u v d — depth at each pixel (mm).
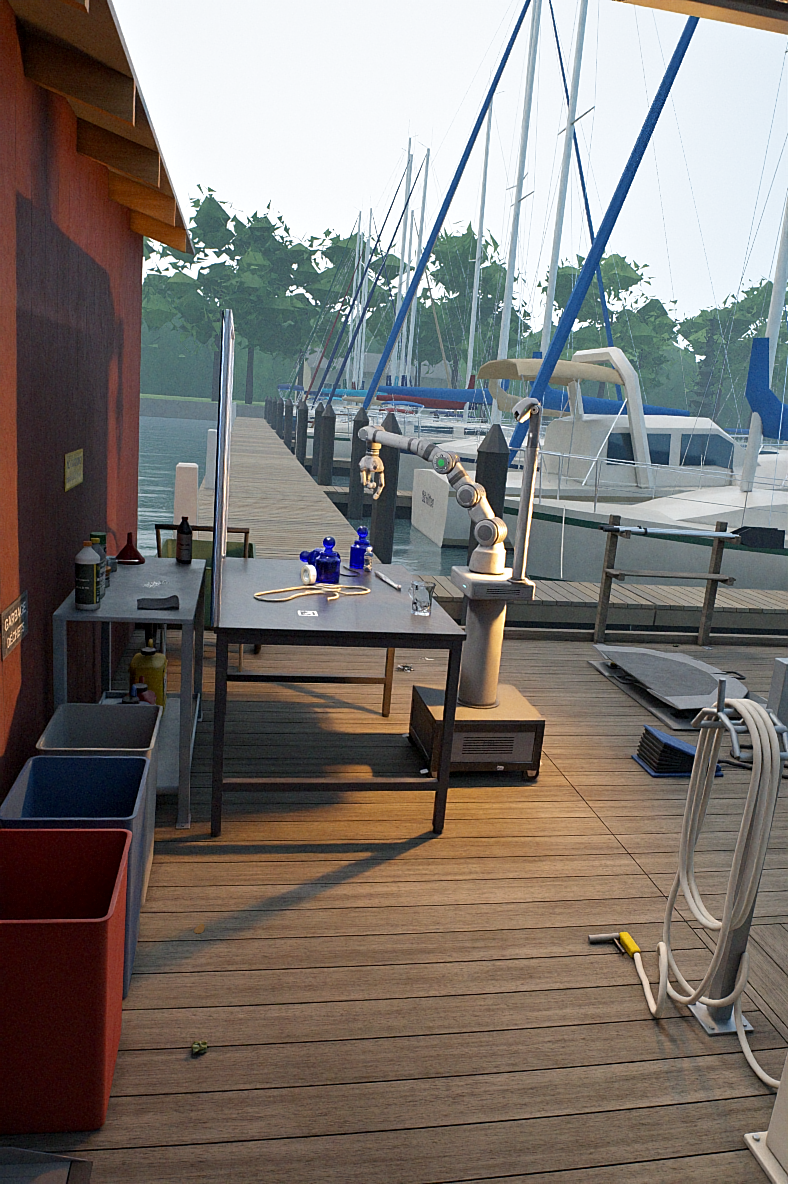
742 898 2051
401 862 2999
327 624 3025
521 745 3684
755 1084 2069
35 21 2171
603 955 2553
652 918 2766
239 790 3041
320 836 3134
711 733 2238
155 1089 1922
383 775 3696
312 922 2610
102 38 2115
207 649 5286
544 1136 1877
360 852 3045
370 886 2833
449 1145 1835
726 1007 2277
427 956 2489
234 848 3001
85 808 2405
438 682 5009
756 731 2000
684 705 4525
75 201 3082
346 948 2497
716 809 3606
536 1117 1930
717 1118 1956
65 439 3125
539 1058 2115
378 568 4120
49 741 2555
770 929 2746
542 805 3526
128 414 4855
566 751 4120
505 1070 2067
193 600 3228
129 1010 2172
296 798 3418
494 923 2678
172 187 3685
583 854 3150
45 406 2778
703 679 5007
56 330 2886
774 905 2890
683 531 6001
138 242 4922
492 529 3600
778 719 2077
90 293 3484
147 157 3093
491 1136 1867
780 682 2077
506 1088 2010
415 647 3030
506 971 2447
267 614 3096
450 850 3108
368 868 2943
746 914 2074
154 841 3002
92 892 2019
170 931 2506
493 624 3682
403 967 2431
